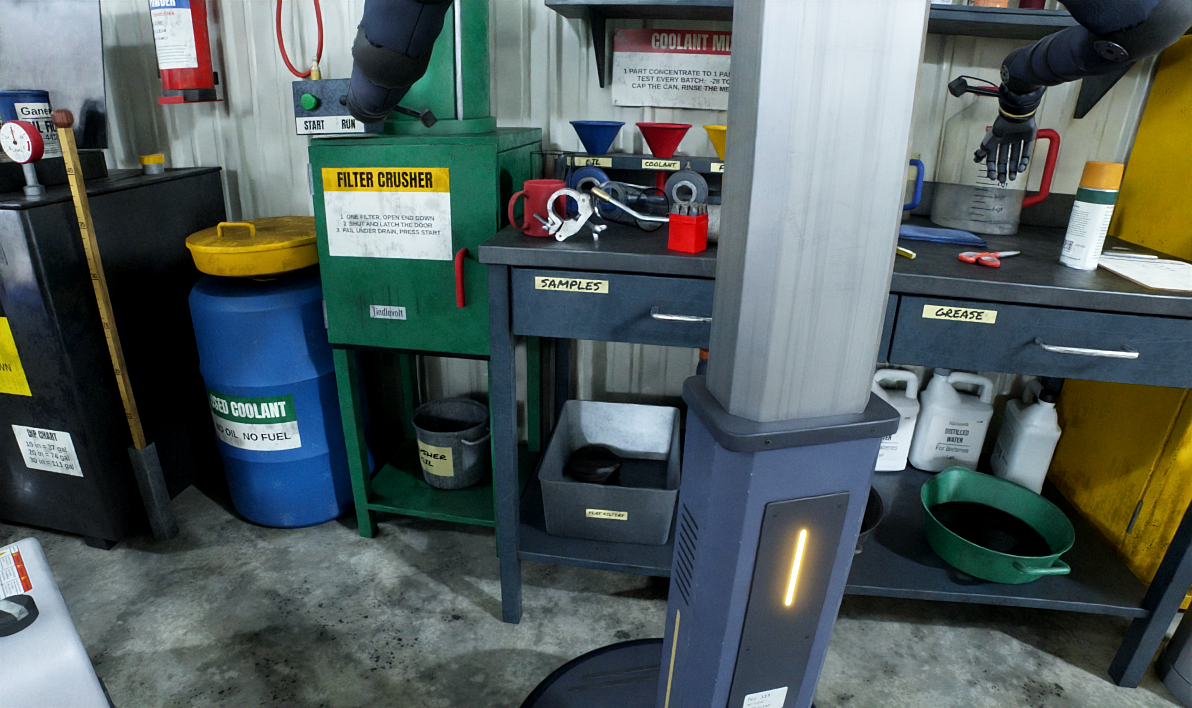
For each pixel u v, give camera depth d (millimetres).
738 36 449
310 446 1725
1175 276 1089
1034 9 1219
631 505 1420
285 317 1580
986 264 1112
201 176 1834
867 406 532
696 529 566
